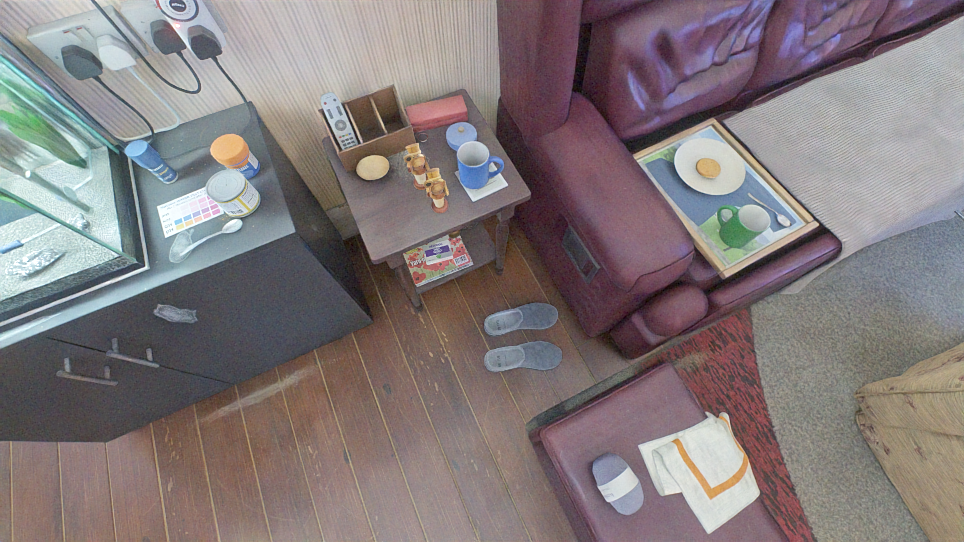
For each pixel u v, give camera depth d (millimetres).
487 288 1556
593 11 914
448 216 1025
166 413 1306
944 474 1037
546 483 1291
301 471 1306
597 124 1077
